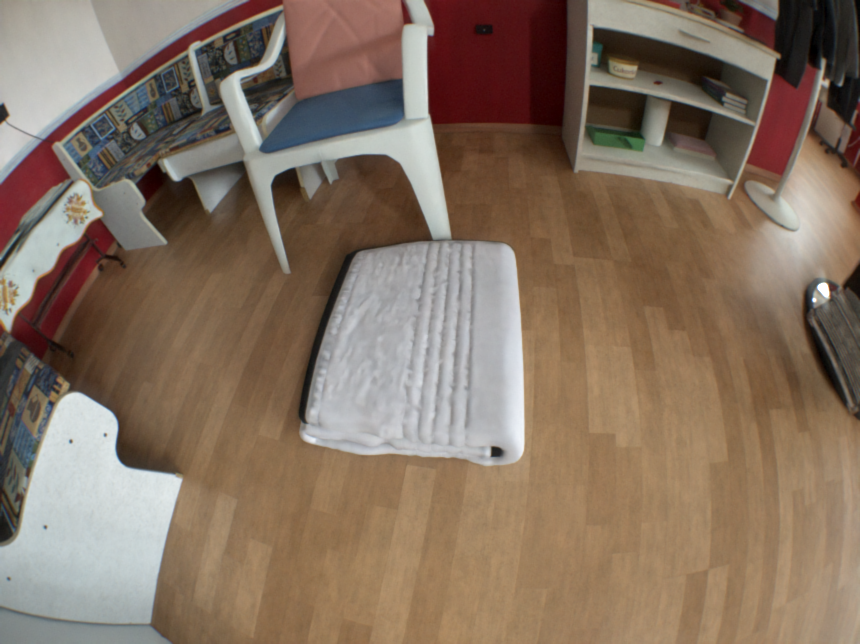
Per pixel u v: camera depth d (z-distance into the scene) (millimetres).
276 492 675
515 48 1115
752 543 384
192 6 957
